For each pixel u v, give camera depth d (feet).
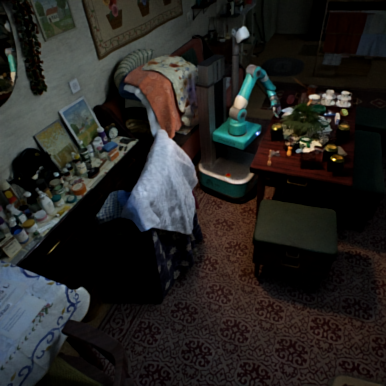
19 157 5.782
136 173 7.699
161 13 9.679
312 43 18.257
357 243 6.965
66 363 3.975
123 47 8.339
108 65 7.926
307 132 7.064
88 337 3.420
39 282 3.749
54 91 6.511
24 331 3.291
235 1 14.057
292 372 5.071
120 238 5.613
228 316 5.866
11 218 5.277
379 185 6.400
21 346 3.217
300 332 5.552
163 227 5.079
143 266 6.870
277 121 7.545
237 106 6.975
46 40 6.014
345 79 13.965
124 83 7.146
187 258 6.168
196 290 6.330
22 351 3.228
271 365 5.171
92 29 7.095
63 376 3.827
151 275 6.677
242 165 8.157
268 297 6.108
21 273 3.869
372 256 6.676
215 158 8.239
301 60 16.154
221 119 7.759
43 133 6.427
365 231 7.212
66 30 6.442
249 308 5.960
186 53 10.506
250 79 6.750
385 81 13.519
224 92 7.416
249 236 7.327
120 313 6.056
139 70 7.123
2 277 3.841
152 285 6.487
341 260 6.650
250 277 6.479
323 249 5.269
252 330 5.635
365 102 12.115
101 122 7.826
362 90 12.953
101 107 7.509
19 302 3.559
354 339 5.400
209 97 6.923
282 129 6.647
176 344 5.534
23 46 5.653
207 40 12.540
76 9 6.602
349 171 5.899
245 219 7.755
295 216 5.868
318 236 5.470
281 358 5.244
